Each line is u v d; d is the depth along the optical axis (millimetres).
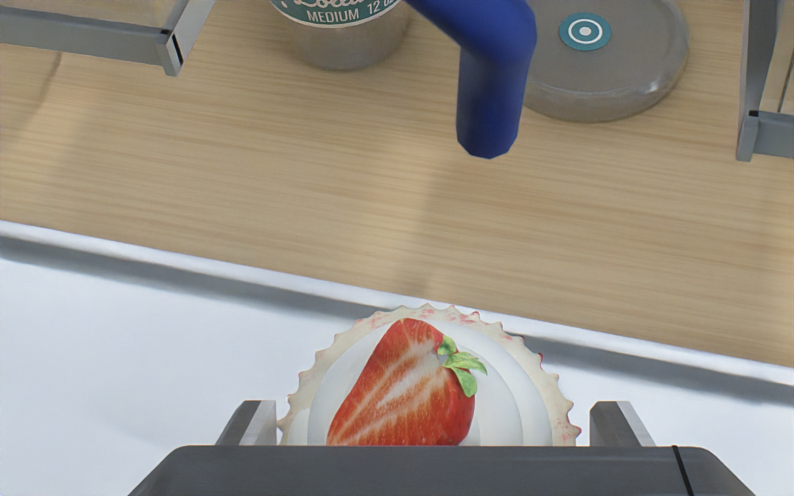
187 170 495
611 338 407
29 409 417
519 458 184
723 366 396
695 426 394
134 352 430
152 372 424
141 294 448
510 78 87
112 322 440
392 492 173
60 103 529
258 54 541
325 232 467
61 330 440
